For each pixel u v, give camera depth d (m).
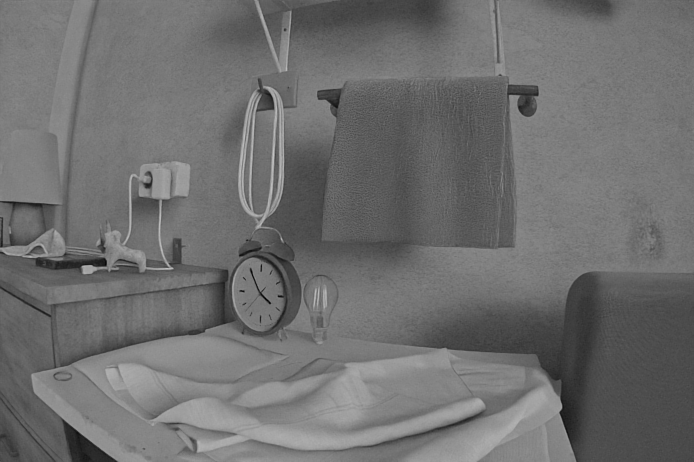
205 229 1.020
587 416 0.424
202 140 1.030
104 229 1.191
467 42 0.787
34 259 0.661
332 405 0.368
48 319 0.448
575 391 0.446
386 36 0.853
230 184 0.992
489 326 0.767
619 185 0.667
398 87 0.617
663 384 0.377
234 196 0.987
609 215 0.676
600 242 0.684
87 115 1.261
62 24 1.158
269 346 0.649
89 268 0.581
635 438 0.388
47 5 1.059
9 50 0.934
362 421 0.372
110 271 0.639
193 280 0.728
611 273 0.476
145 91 1.129
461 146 0.581
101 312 0.524
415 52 0.829
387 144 0.620
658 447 0.369
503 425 0.324
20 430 0.536
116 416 0.326
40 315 0.459
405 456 0.274
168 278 0.662
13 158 0.786
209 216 1.015
